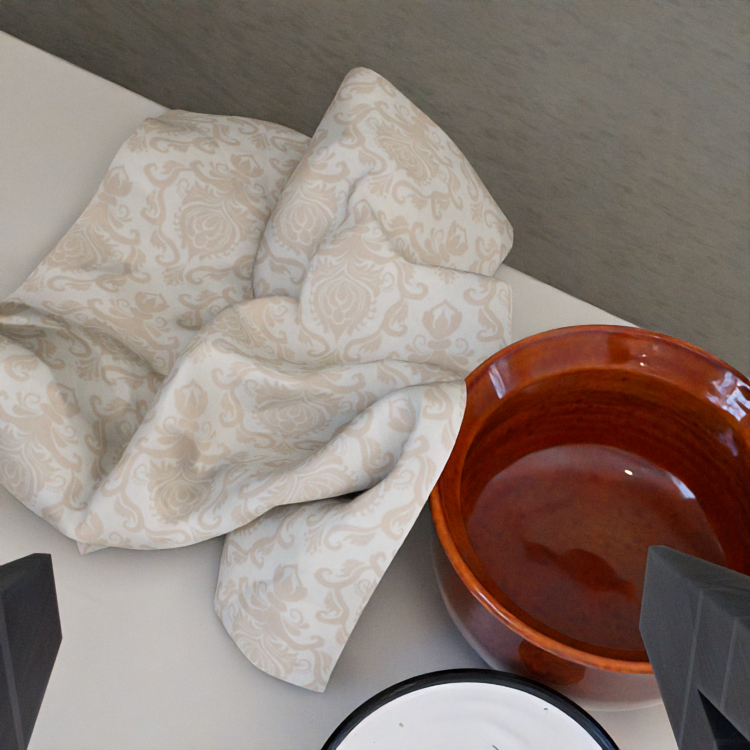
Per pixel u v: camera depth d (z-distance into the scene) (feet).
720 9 2.456
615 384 1.831
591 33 2.614
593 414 1.902
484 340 1.878
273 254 1.959
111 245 1.997
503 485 1.897
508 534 1.877
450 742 1.609
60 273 1.942
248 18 2.969
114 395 1.822
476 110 2.884
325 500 1.701
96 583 1.789
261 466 1.705
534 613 1.832
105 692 1.726
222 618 1.765
